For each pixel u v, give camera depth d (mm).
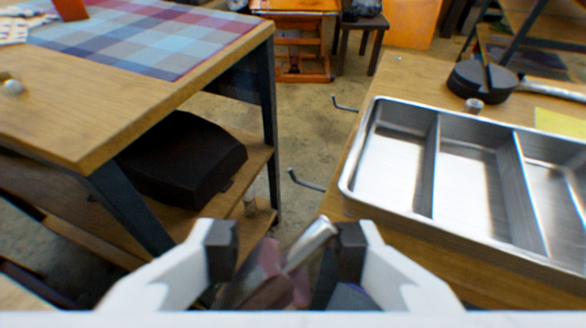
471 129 300
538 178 278
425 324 51
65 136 286
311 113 1774
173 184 573
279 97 1907
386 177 275
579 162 274
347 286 849
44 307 247
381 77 434
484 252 198
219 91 789
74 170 278
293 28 2817
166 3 620
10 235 1111
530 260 179
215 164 606
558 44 1201
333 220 241
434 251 221
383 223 226
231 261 91
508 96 377
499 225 237
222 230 91
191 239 86
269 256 93
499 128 288
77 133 290
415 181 272
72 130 293
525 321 52
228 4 2856
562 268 173
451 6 2651
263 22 553
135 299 62
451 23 2654
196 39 480
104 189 304
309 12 1613
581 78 2198
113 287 973
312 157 1476
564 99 396
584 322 53
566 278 183
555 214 246
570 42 1195
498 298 197
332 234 88
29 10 551
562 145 274
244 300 88
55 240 1099
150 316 51
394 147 308
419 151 304
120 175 319
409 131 328
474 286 202
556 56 1642
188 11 590
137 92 351
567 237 230
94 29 505
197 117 724
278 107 1817
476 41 2448
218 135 671
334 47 2362
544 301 195
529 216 214
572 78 1444
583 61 2434
